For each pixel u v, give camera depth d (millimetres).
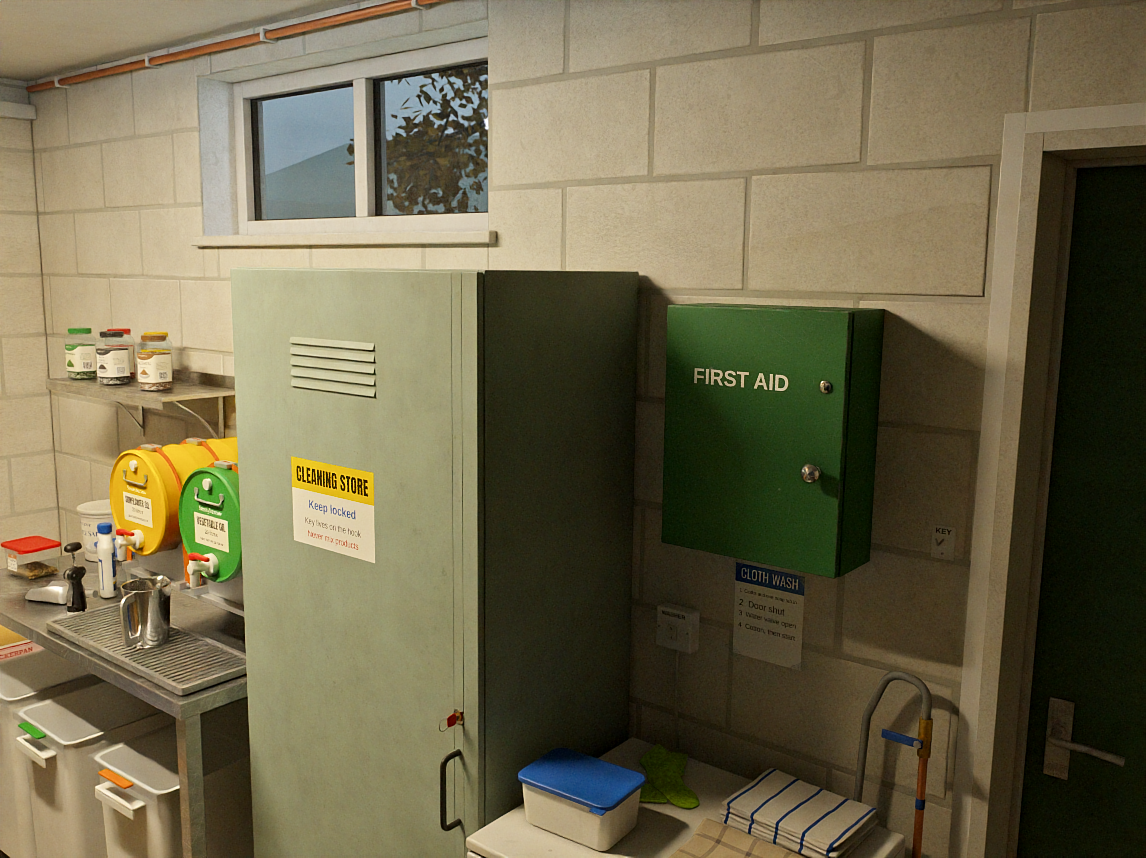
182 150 3098
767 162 1879
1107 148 1535
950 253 1689
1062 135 1559
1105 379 1724
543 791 1779
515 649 1891
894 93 1717
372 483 1943
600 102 2101
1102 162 1662
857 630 1875
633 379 2098
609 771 1825
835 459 1701
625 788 1764
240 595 2522
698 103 1956
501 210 2306
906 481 1782
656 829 1805
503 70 2255
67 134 3539
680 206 2008
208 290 3095
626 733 2224
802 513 1751
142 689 2329
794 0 1810
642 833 1792
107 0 2537
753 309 1765
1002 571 1692
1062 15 1544
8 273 3692
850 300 1810
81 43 3035
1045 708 1849
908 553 1797
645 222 2064
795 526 1762
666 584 2136
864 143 1761
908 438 1771
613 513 2094
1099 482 1748
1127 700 1760
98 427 3643
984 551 1708
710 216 1968
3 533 3774
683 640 2080
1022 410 1649
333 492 2023
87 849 2667
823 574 1739
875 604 1847
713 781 1977
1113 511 1740
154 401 2868
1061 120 1559
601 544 2072
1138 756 1759
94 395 3088
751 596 2006
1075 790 1832
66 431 3806
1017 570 1734
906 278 1740
